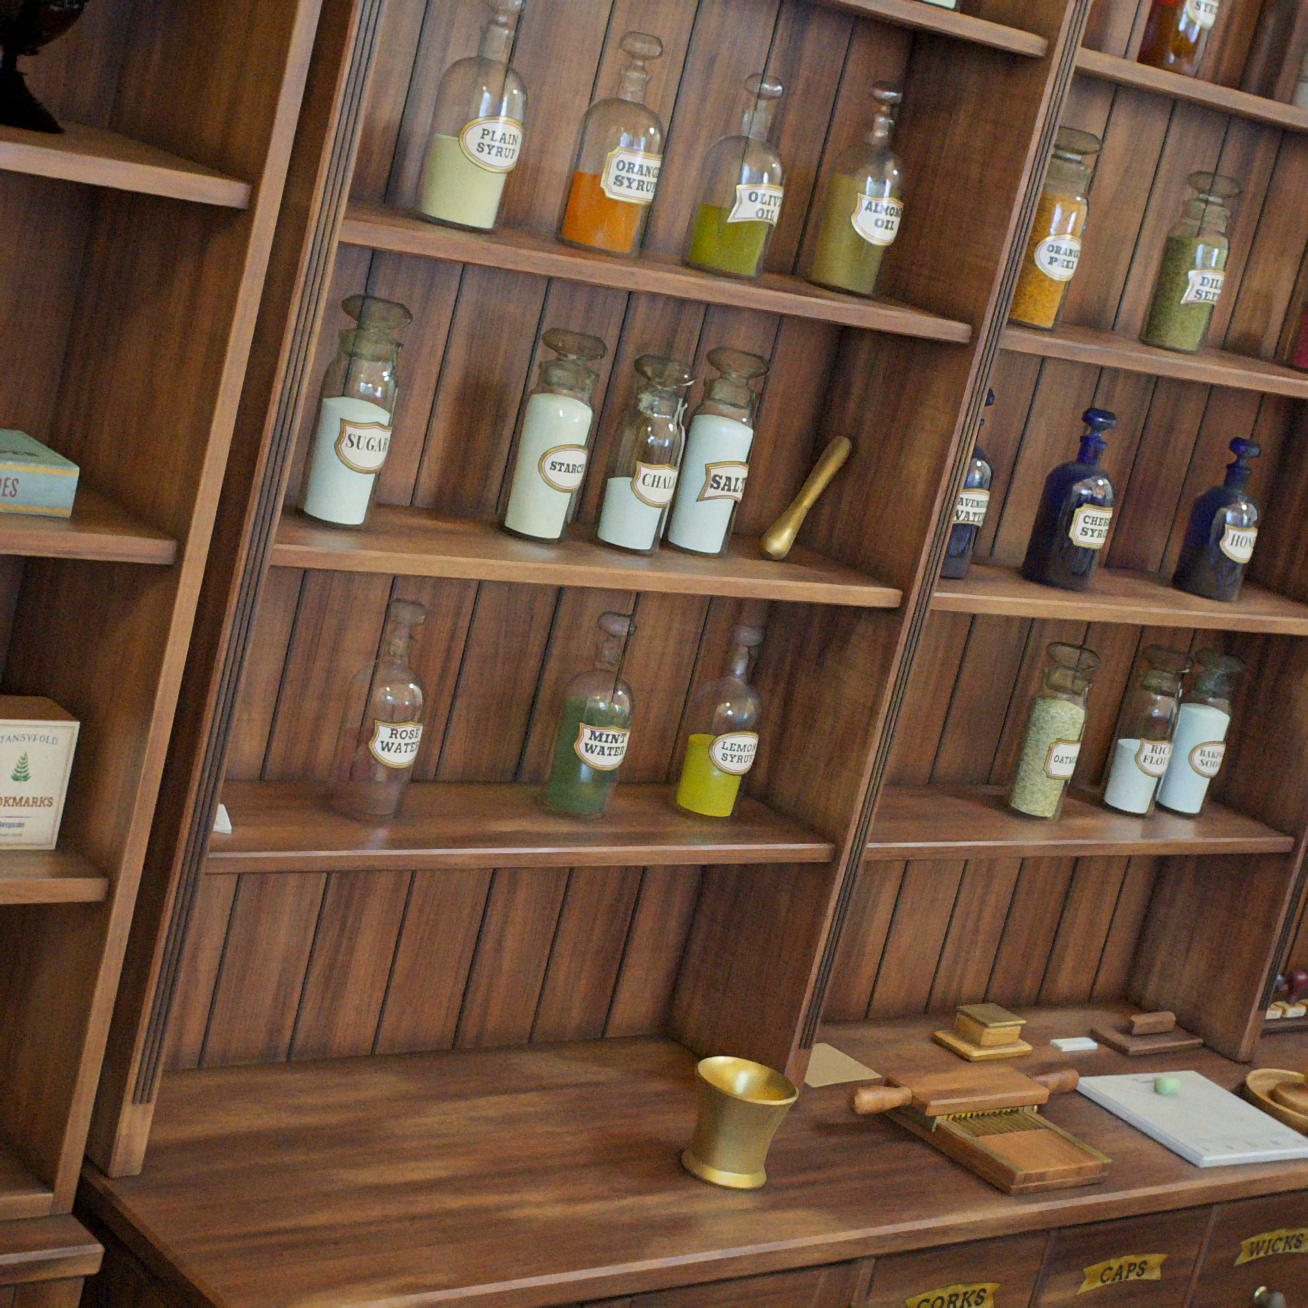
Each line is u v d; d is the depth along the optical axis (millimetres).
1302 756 3290
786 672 2848
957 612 2786
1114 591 3031
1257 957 3328
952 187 2697
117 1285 2302
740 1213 2563
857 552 2776
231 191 2052
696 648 2823
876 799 2775
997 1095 2891
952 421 2684
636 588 2498
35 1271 2169
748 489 2798
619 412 2659
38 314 2244
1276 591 3328
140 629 2160
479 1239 2379
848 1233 2581
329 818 2464
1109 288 3045
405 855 2427
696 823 2732
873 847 2816
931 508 2701
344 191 2156
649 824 2689
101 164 1979
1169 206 3064
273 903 2584
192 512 2108
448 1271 2306
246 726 2500
